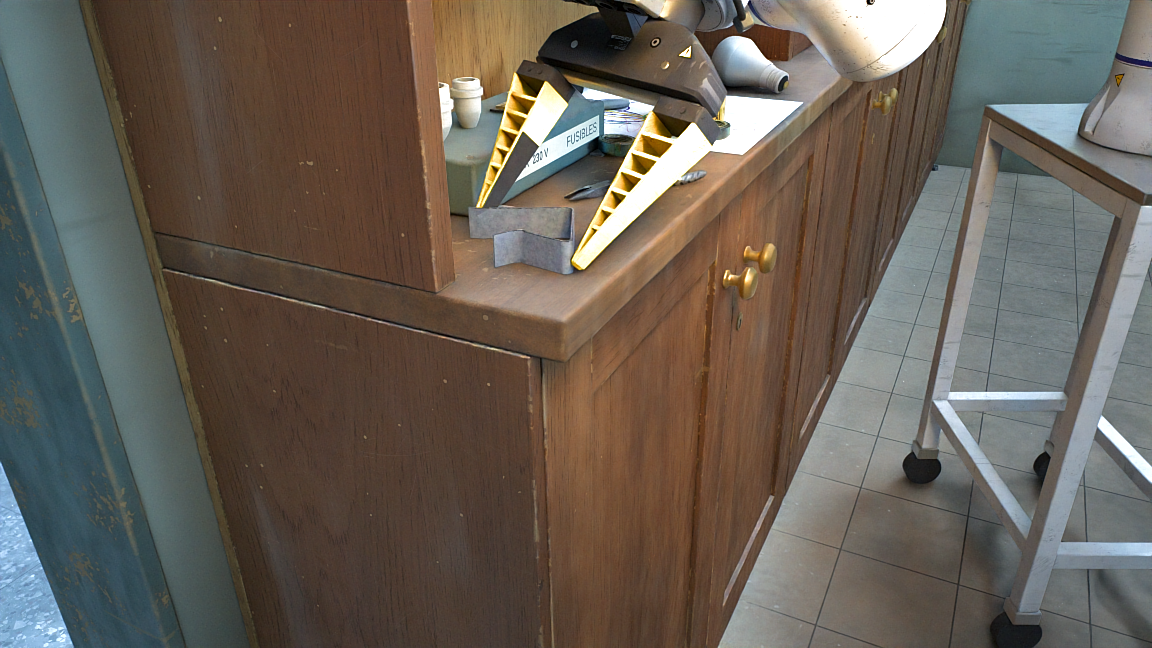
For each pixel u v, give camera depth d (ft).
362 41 1.559
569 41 2.001
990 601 4.722
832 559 5.028
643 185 1.759
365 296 1.835
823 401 5.855
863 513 5.392
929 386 5.361
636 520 2.616
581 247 1.792
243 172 1.846
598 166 2.522
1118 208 3.439
